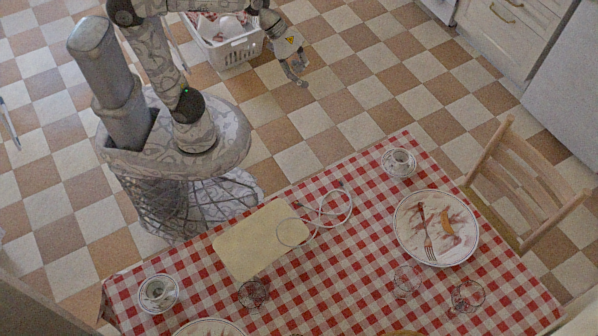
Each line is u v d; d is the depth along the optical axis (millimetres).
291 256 1418
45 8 3094
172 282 1360
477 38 2788
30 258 2207
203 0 1174
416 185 1547
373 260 1413
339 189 1532
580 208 2361
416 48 2928
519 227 2306
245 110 2668
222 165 1556
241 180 2121
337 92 2741
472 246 1415
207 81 2778
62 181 2423
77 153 2511
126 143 1553
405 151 1554
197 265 1401
